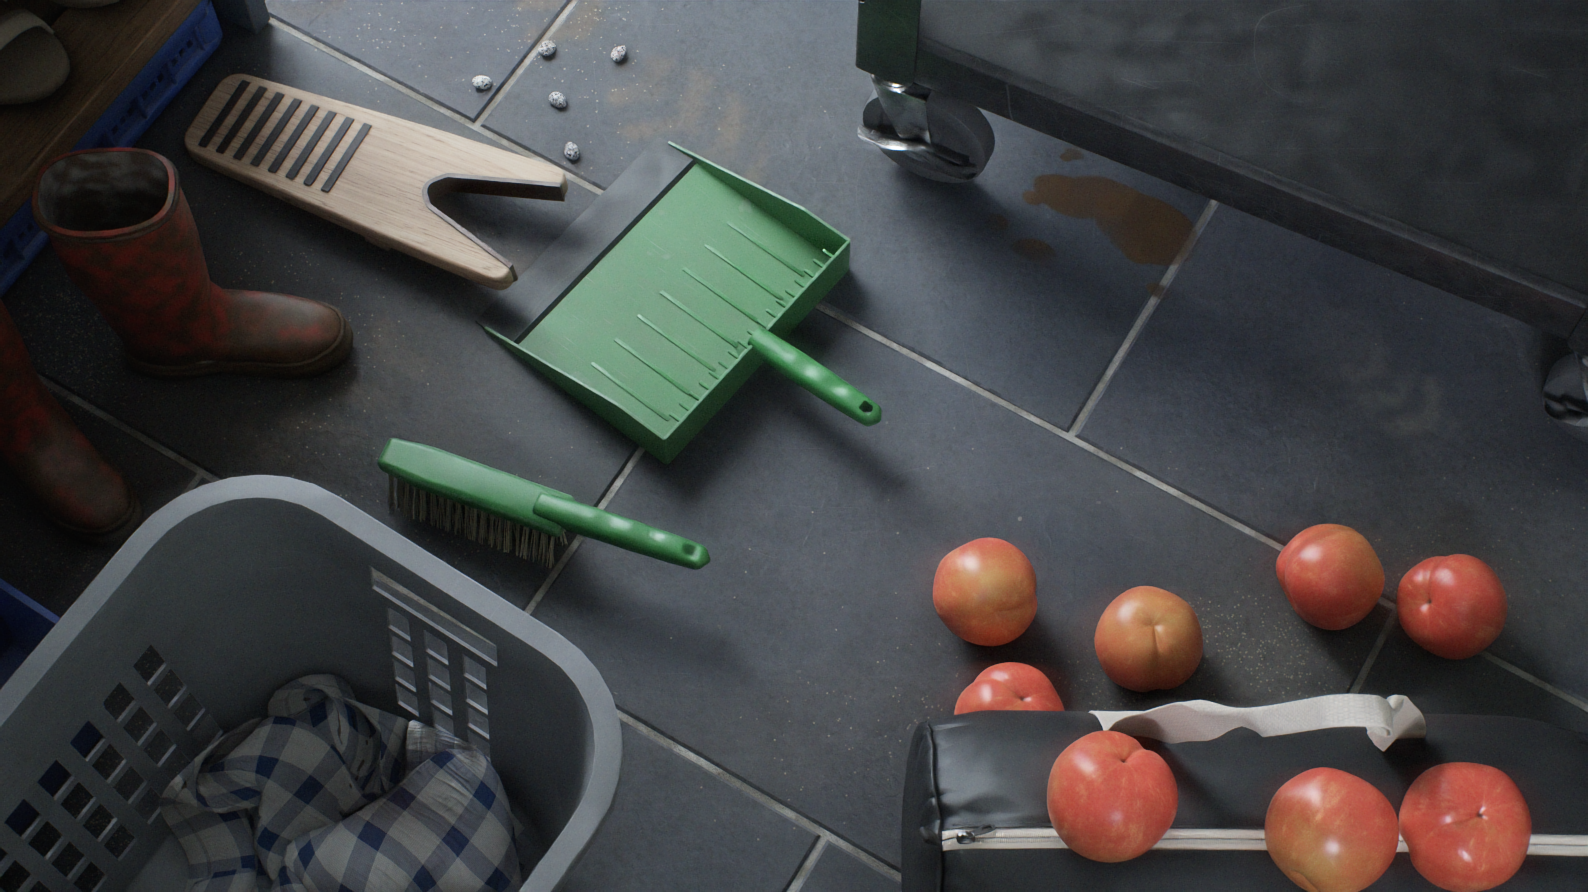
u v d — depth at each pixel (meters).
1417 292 2.005
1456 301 2.002
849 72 2.102
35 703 1.564
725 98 2.089
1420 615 1.812
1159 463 1.932
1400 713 1.505
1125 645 1.789
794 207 1.988
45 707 1.576
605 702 1.553
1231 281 2.009
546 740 1.666
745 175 2.053
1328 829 1.463
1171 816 1.492
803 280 2.003
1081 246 2.023
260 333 1.921
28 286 1.999
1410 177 1.827
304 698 1.792
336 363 1.953
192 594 1.665
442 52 2.109
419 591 1.610
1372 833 1.465
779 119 2.079
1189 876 1.531
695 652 1.857
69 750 1.622
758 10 2.131
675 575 1.886
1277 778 1.570
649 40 2.116
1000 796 1.559
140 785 1.806
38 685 1.559
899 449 1.937
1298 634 1.867
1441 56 1.878
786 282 2.002
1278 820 1.486
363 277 2.006
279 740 1.737
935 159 1.984
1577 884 1.529
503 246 2.020
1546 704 1.842
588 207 2.037
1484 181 1.826
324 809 1.765
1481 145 1.841
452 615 1.608
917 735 1.651
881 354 1.976
